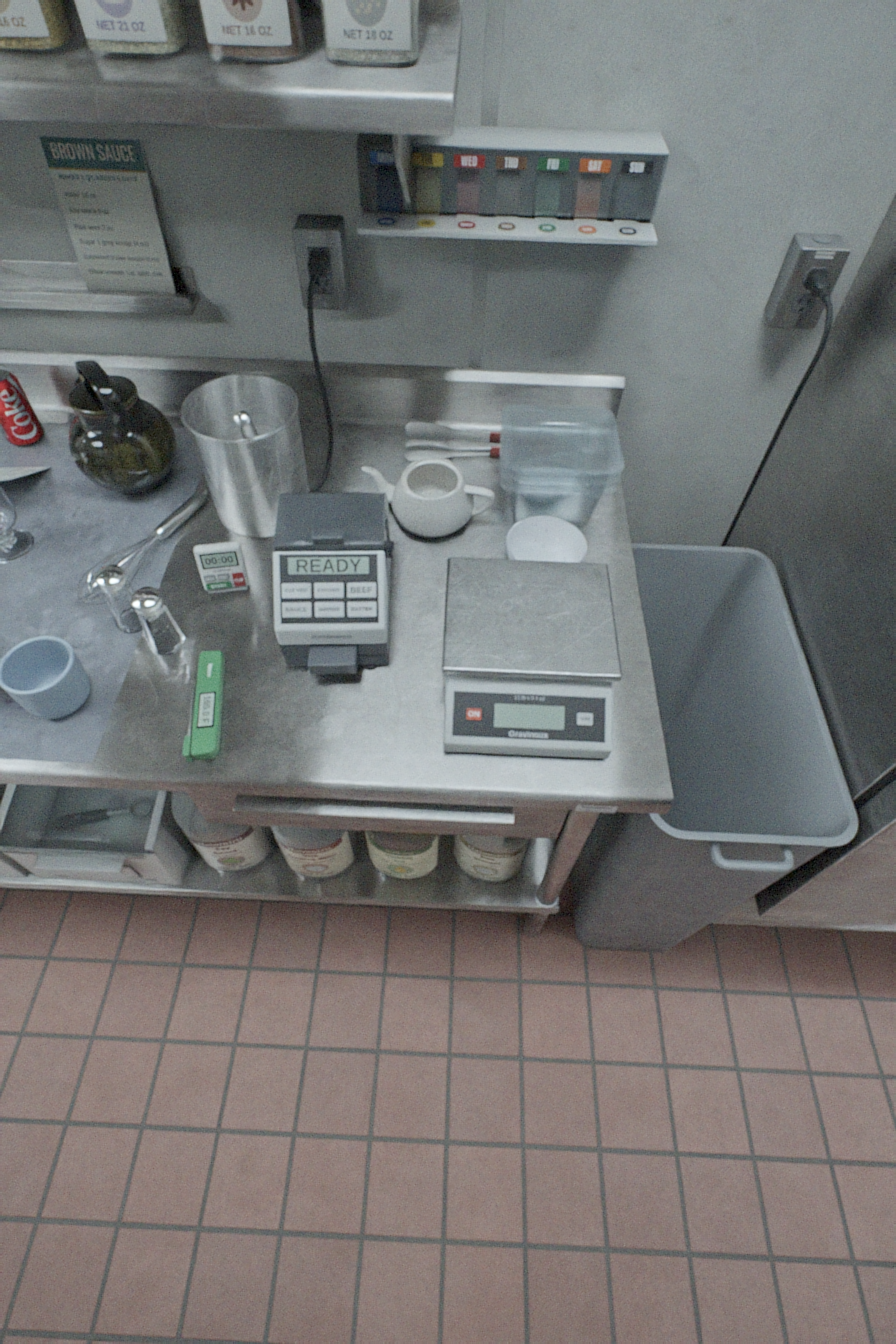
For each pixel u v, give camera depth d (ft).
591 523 3.641
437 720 2.917
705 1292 4.063
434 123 2.194
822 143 2.999
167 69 2.219
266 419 3.519
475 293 3.577
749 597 4.294
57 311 3.753
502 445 4.012
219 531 3.554
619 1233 4.213
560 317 3.666
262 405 3.455
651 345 3.770
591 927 4.775
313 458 3.911
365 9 2.144
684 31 2.722
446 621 2.853
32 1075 4.638
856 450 3.331
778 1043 4.832
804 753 3.559
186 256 3.492
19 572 3.359
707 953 5.174
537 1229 4.217
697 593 4.438
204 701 2.873
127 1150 4.408
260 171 3.173
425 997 4.962
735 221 3.260
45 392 4.051
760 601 4.148
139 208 3.275
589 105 2.925
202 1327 3.936
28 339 3.892
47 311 3.755
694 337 3.724
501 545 3.533
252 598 3.294
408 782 2.746
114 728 2.865
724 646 4.620
